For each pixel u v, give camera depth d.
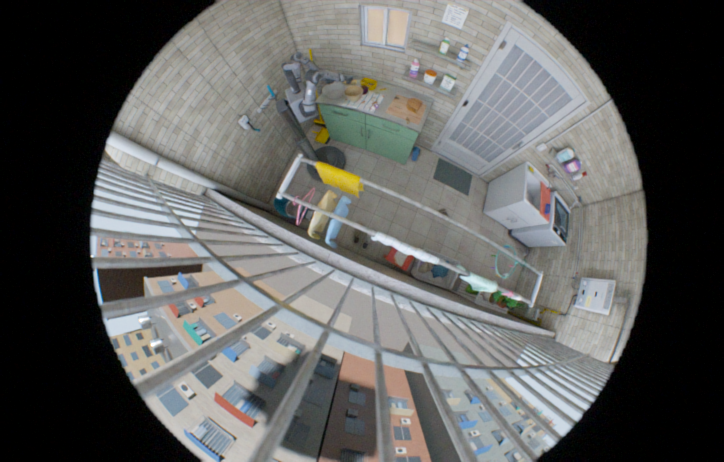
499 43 0.368
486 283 0.876
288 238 1.039
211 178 1.074
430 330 0.588
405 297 0.993
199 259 0.288
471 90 0.982
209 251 0.339
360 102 1.361
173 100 0.297
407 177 2.191
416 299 1.014
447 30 0.498
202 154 0.856
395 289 1.019
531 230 1.618
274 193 2.179
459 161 2.132
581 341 0.488
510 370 0.305
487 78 0.767
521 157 1.332
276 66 0.978
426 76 0.982
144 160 0.287
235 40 0.365
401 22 0.594
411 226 2.148
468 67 0.700
